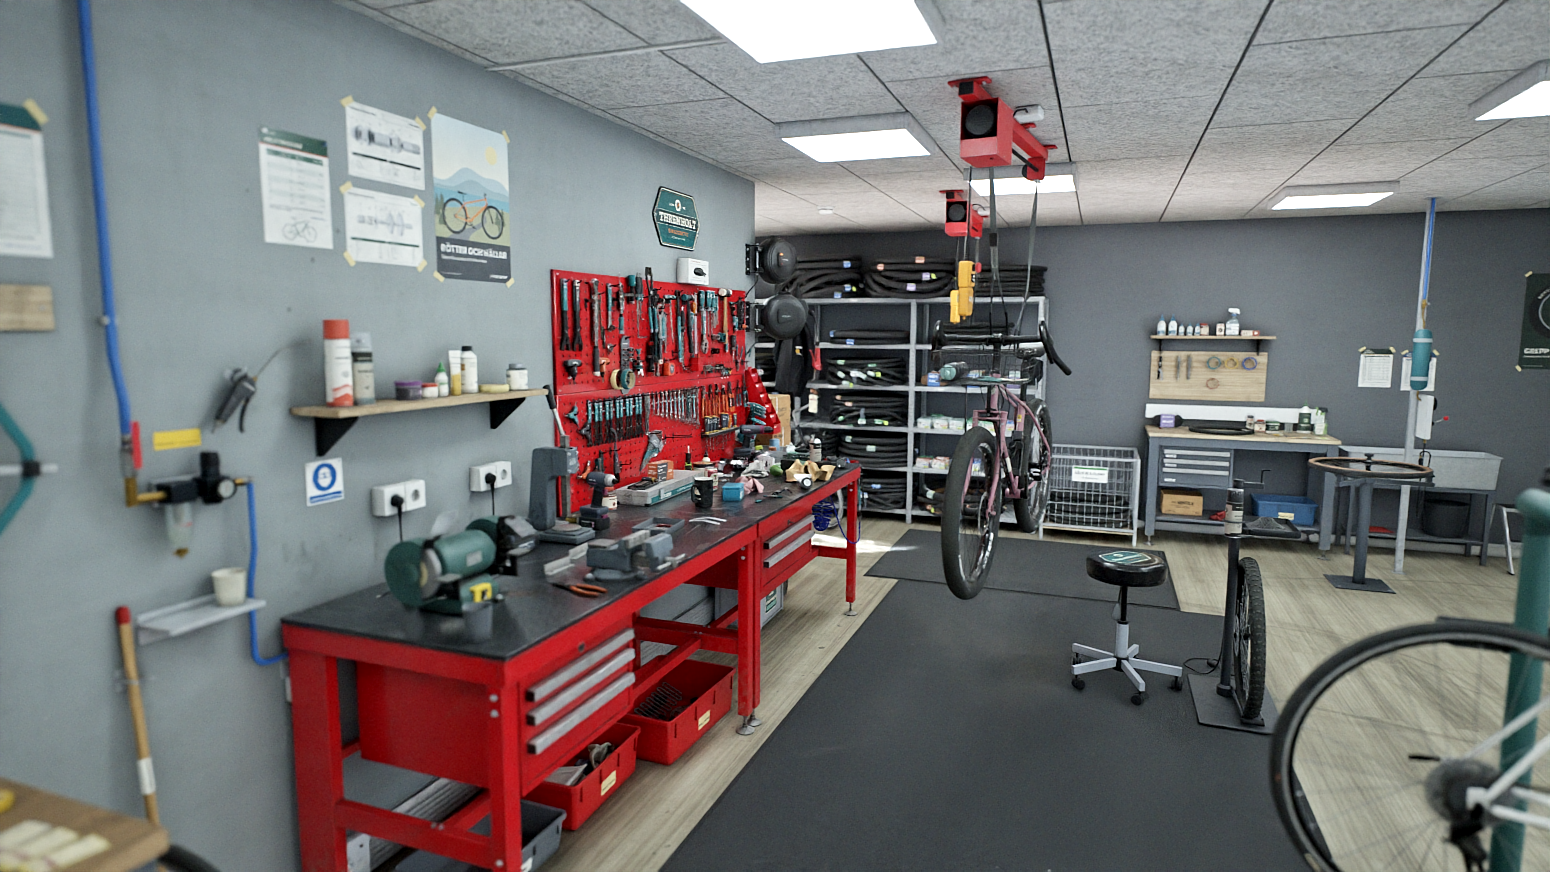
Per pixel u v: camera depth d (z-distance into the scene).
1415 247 6.505
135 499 1.911
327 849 2.347
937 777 3.236
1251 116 3.628
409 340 2.725
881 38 2.487
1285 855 2.766
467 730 2.251
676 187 4.355
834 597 5.433
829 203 6.171
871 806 3.036
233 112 2.147
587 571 2.758
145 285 1.969
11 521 1.747
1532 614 1.925
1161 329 7.058
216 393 2.138
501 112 3.085
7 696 1.754
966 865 2.704
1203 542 6.909
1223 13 2.459
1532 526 1.916
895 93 3.303
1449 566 6.238
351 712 2.578
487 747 2.233
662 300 4.187
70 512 1.846
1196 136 4.002
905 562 6.237
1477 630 1.642
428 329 2.799
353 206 2.498
